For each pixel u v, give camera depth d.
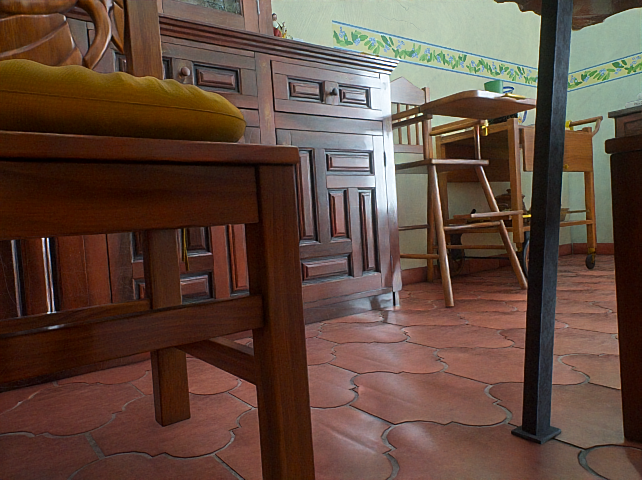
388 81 1.908
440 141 2.557
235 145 0.531
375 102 1.861
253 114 1.554
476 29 2.890
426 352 1.266
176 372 0.913
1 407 1.076
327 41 2.234
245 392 1.055
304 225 1.664
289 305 0.581
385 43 2.449
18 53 0.773
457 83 2.784
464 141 2.524
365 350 1.323
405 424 0.840
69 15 1.241
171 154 0.488
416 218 2.575
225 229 1.493
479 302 1.907
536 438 0.748
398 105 2.269
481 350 1.252
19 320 0.772
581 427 0.789
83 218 0.453
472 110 1.959
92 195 0.458
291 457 0.581
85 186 0.455
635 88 3.132
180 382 0.918
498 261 2.986
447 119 2.730
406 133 2.536
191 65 1.429
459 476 0.666
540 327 0.736
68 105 0.442
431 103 1.860
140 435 0.871
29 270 1.165
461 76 2.805
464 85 2.821
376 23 2.415
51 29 0.805
